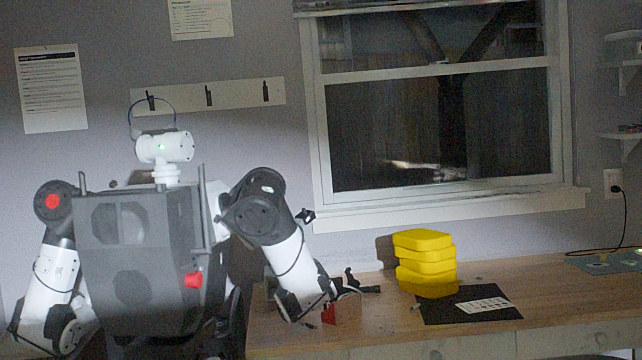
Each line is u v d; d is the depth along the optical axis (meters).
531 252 2.365
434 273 1.931
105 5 2.156
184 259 1.214
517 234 2.353
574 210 2.358
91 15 2.156
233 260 2.290
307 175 2.273
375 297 2.009
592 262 2.177
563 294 1.887
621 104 2.323
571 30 2.299
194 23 2.178
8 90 2.166
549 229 2.360
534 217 2.350
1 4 2.132
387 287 2.104
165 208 1.152
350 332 1.725
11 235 2.224
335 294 1.427
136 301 1.215
